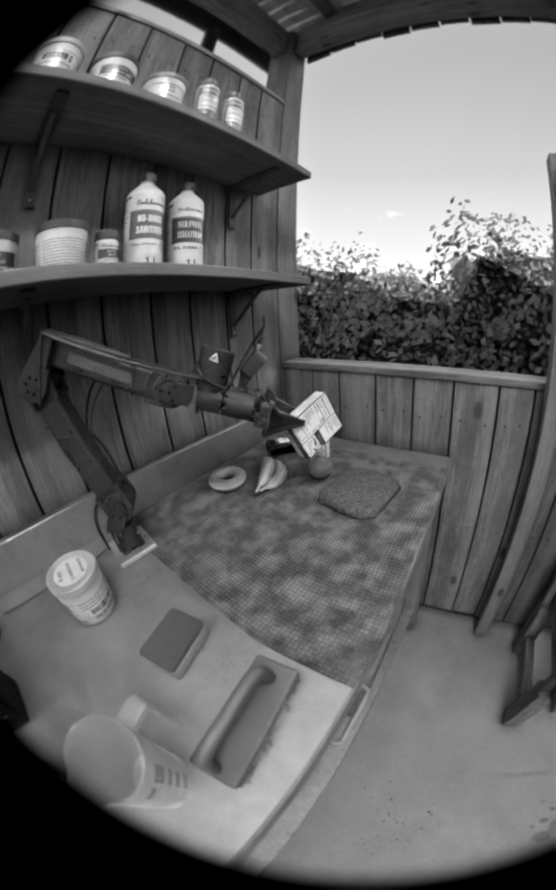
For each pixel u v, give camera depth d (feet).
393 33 1.847
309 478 2.451
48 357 0.884
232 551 1.561
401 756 1.613
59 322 1.169
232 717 0.494
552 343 2.061
